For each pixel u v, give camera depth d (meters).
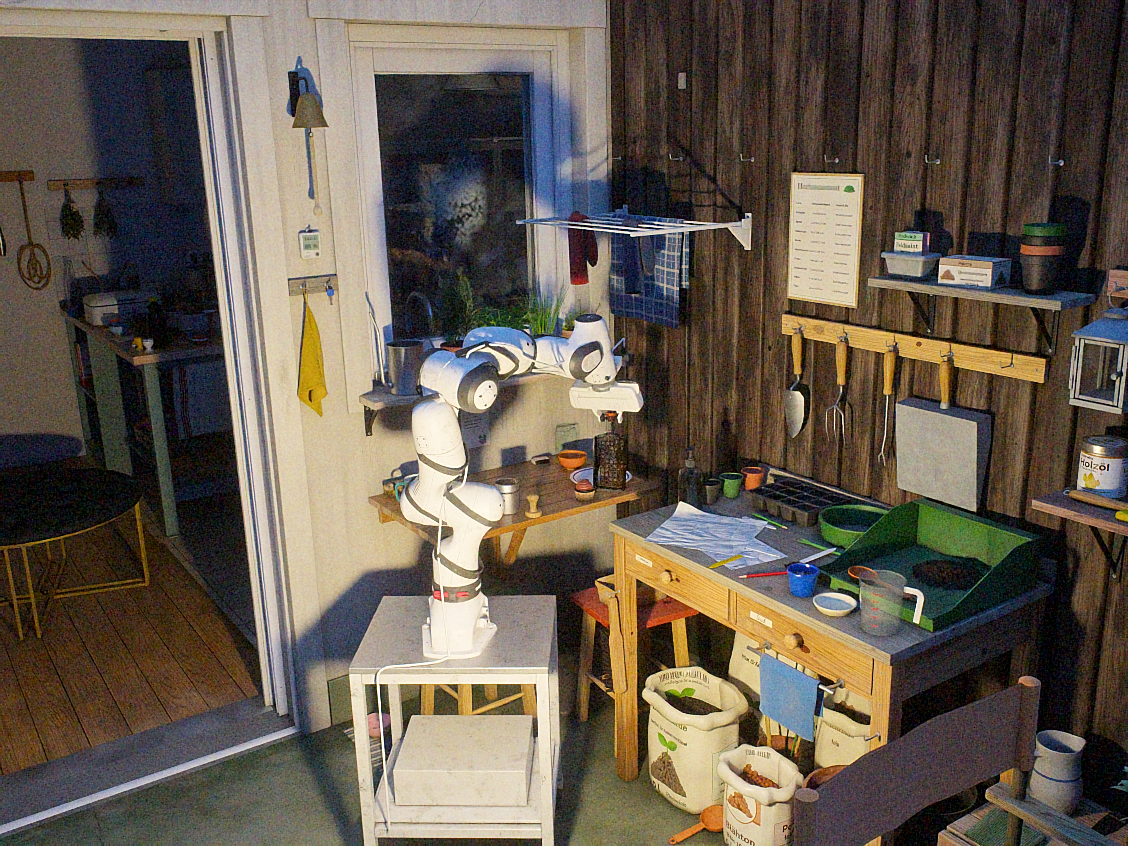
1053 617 2.484
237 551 4.889
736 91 3.020
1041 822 1.880
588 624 3.302
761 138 2.971
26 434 6.258
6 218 5.964
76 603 4.390
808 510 2.852
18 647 4.022
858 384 2.832
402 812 2.626
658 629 3.796
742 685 3.109
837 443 2.938
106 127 6.151
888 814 1.753
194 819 2.978
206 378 4.911
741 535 2.771
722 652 3.515
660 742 2.964
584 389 2.813
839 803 1.658
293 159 2.978
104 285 6.173
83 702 3.615
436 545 2.577
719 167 3.129
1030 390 2.423
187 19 2.776
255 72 2.858
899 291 2.669
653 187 3.392
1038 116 2.288
